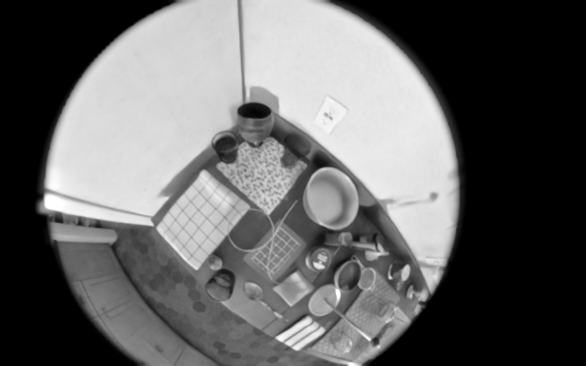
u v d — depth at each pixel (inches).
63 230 17.24
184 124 13.59
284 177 18.24
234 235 16.22
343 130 11.80
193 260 14.88
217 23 5.61
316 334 11.32
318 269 13.71
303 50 7.38
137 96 6.86
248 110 16.00
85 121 4.18
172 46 5.47
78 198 6.56
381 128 8.00
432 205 6.27
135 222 16.79
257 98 17.39
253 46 9.68
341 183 15.90
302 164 18.95
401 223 11.75
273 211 17.08
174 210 16.62
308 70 9.02
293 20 4.97
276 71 11.40
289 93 13.08
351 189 14.70
